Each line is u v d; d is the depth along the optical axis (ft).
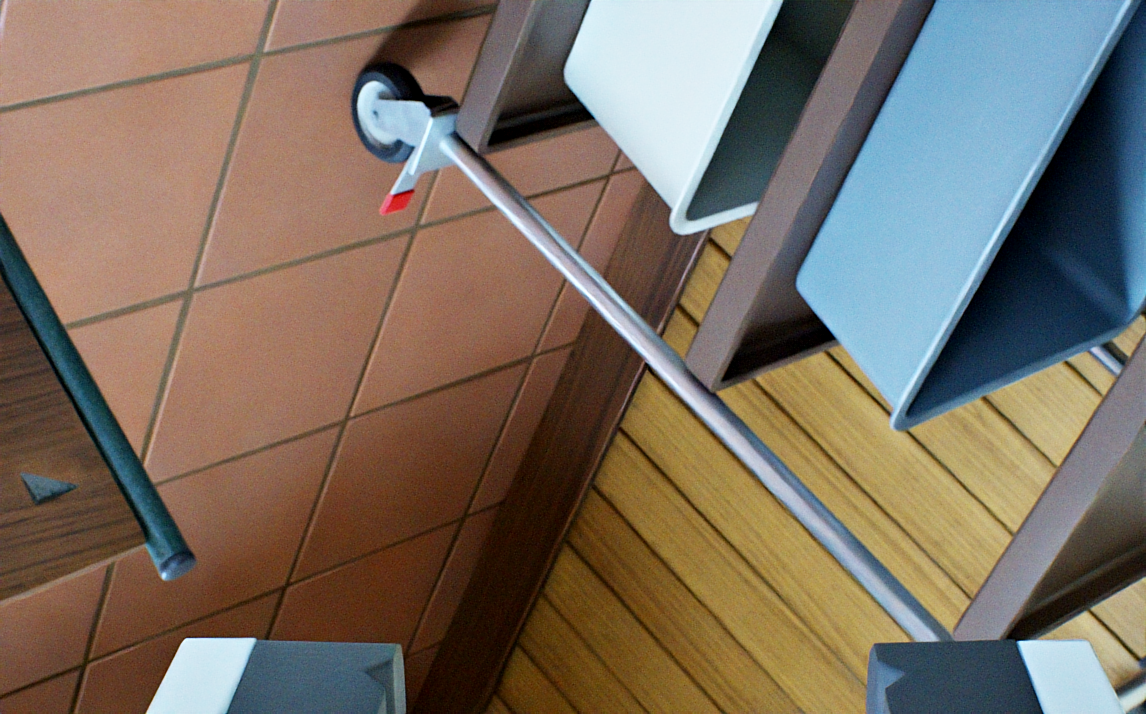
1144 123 6.783
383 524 9.553
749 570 9.161
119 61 6.506
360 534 9.480
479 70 6.837
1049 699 0.457
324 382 8.464
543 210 8.647
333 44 7.113
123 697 9.120
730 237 8.778
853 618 8.799
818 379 8.623
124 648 8.863
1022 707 0.454
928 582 8.467
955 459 8.225
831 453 8.669
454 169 8.047
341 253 7.954
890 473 8.472
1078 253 7.082
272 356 8.113
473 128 6.924
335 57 7.163
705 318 6.396
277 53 6.965
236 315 7.790
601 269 9.260
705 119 6.619
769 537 9.029
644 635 9.735
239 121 7.073
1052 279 7.044
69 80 6.421
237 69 6.889
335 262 7.966
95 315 7.272
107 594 8.499
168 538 3.067
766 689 9.261
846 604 8.808
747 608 9.224
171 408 7.917
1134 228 6.916
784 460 8.863
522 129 7.090
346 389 8.602
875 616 8.710
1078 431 7.785
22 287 3.192
